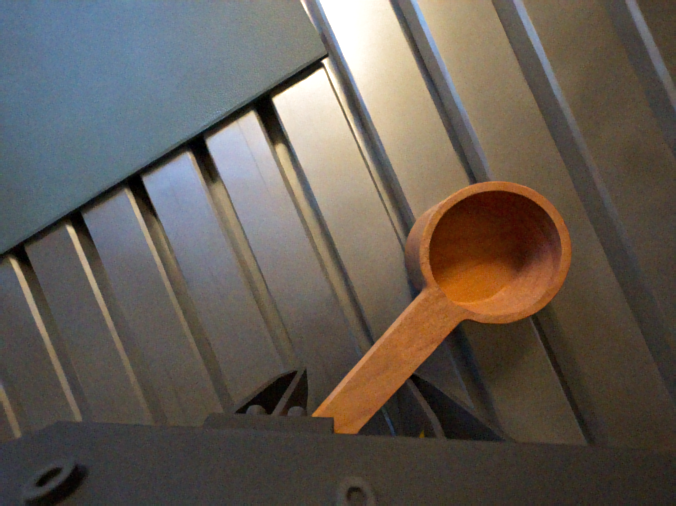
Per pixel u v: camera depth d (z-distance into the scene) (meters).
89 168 0.121
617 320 0.103
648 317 0.106
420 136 0.108
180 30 0.115
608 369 0.104
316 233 0.126
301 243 0.115
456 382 0.110
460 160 0.108
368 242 0.112
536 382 0.106
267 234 0.116
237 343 0.119
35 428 0.131
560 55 0.102
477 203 0.100
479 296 0.102
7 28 0.124
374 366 0.088
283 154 0.127
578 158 0.106
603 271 0.103
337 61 0.119
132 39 0.118
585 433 0.116
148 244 0.122
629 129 0.101
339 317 0.114
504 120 0.105
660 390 0.102
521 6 0.104
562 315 0.105
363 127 0.122
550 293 0.082
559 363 0.114
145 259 0.122
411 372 0.087
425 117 0.108
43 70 0.122
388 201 0.122
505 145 0.105
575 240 0.104
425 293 0.086
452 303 0.085
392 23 0.108
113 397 0.126
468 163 0.118
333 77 0.123
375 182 0.112
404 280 0.111
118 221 0.123
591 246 0.103
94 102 0.120
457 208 0.102
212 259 0.119
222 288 0.119
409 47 0.108
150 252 0.122
